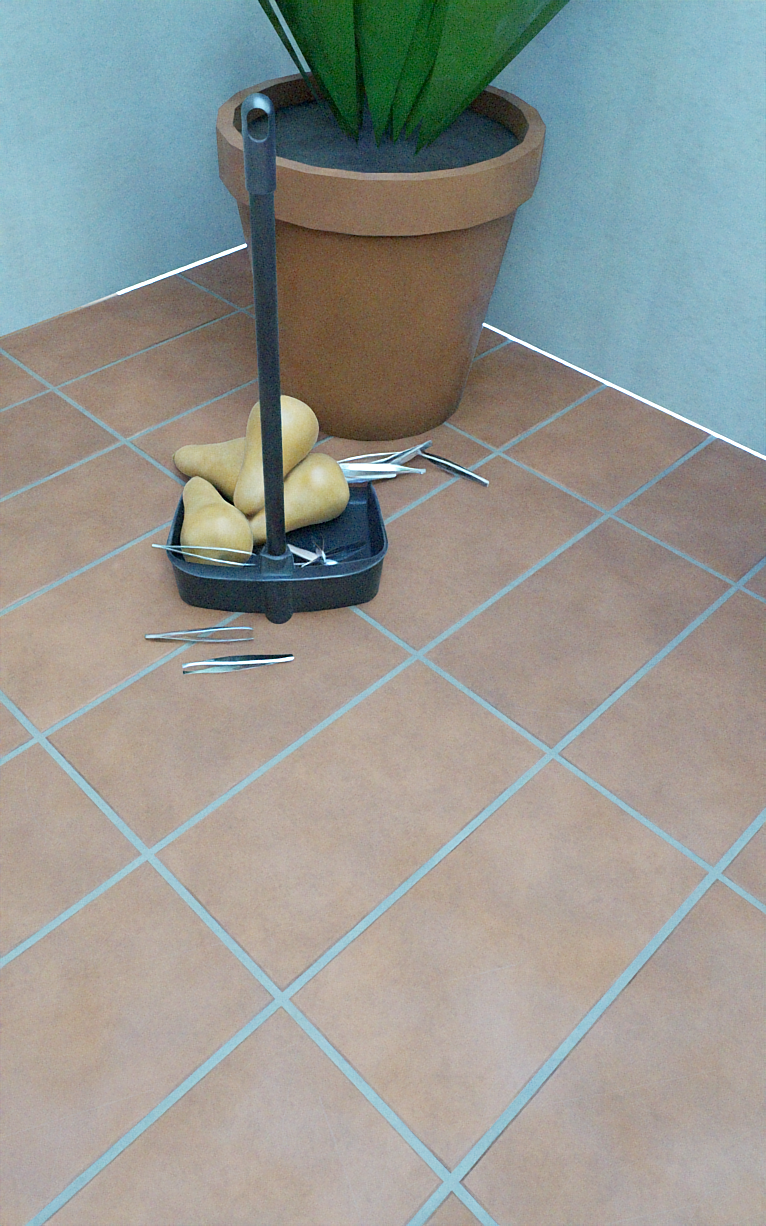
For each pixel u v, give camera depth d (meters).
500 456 1.071
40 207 1.186
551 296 1.183
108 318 1.276
